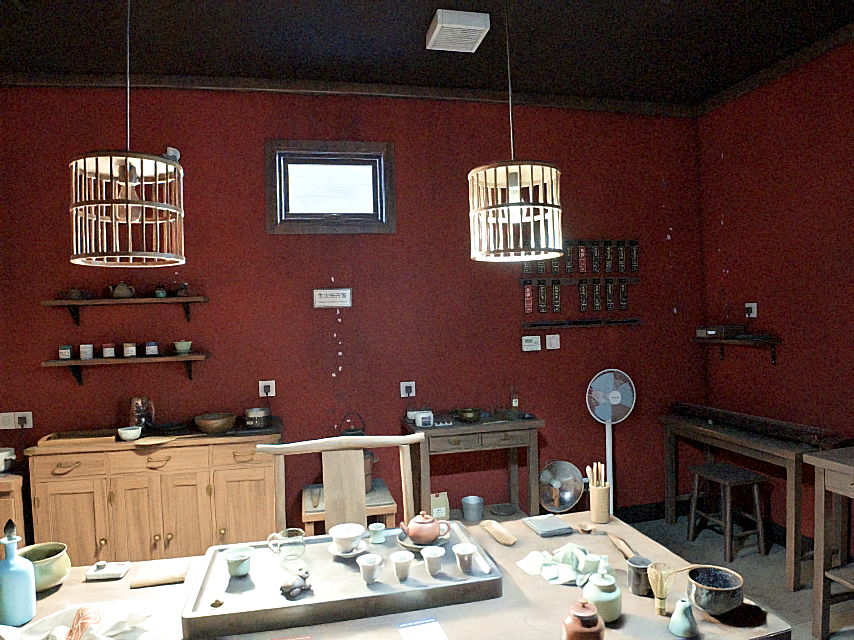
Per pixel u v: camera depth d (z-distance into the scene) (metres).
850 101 2.593
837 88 2.657
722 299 3.532
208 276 3.000
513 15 2.468
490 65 2.984
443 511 3.070
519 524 1.783
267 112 3.070
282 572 1.400
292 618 1.208
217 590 1.306
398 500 3.229
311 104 3.124
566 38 2.695
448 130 3.303
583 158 3.499
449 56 2.863
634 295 3.576
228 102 3.023
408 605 1.266
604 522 1.752
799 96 2.882
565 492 3.196
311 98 3.124
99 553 2.520
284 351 3.089
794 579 2.570
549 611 1.245
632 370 3.572
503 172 1.381
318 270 3.132
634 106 3.534
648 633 1.134
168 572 1.478
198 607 1.223
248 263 3.047
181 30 2.470
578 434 3.485
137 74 2.876
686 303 3.664
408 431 3.177
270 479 2.698
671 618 1.142
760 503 3.007
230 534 2.661
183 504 2.613
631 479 3.569
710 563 2.941
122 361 2.718
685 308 3.663
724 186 3.472
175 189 1.189
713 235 3.591
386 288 3.217
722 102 3.396
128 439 2.581
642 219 3.592
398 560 1.368
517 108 3.401
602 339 3.524
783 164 3.015
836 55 2.648
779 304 3.087
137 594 1.365
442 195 3.293
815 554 2.196
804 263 2.912
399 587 1.307
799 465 2.573
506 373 3.379
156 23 2.395
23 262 2.791
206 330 2.997
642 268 3.590
